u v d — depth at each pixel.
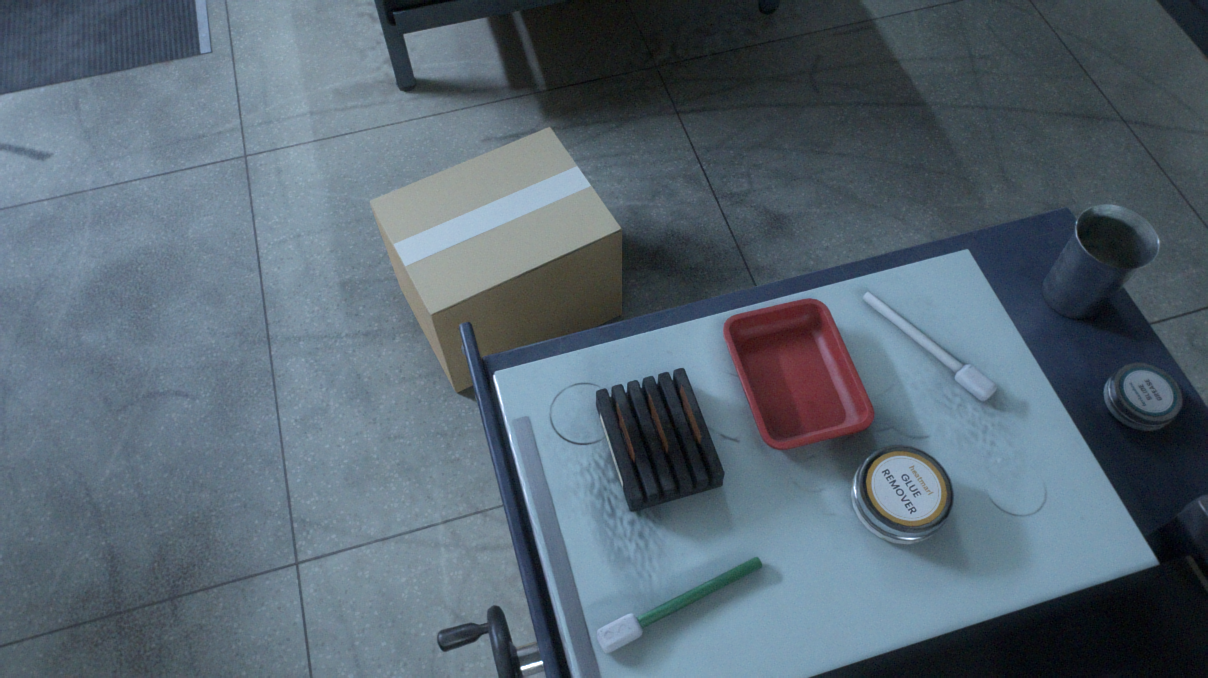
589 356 0.719
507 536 1.534
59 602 1.483
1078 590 0.623
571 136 1.982
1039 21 2.155
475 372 0.787
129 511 1.560
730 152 1.956
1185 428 0.827
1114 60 2.088
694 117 2.008
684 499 0.659
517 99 2.038
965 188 1.903
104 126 2.004
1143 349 0.869
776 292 0.904
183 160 1.954
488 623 0.712
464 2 1.791
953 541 0.643
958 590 0.625
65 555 1.522
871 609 0.619
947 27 2.146
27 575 1.505
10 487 1.583
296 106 2.031
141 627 1.462
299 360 1.706
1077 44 2.115
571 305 1.629
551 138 1.623
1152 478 0.804
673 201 1.890
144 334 1.736
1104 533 0.645
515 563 1.511
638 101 2.033
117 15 2.181
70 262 1.821
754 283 1.786
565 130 1.991
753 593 0.625
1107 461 0.812
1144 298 1.764
